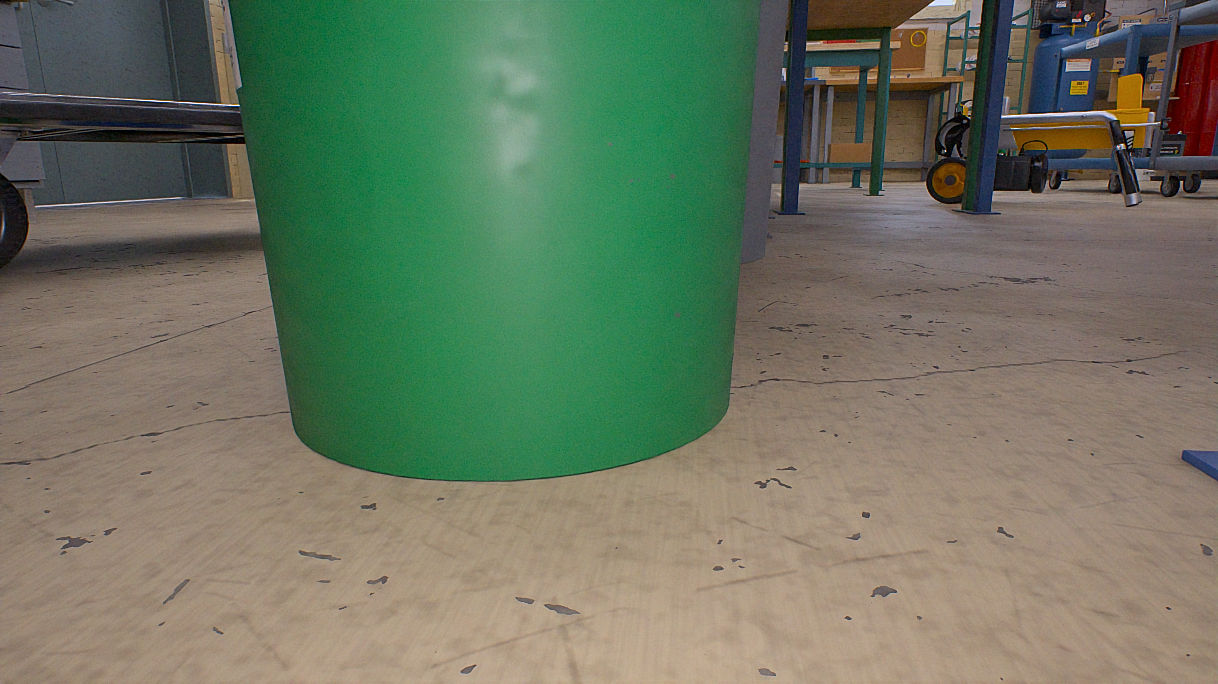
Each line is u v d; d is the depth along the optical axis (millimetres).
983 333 728
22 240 1204
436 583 299
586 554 320
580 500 372
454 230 357
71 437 469
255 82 385
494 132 345
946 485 385
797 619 273
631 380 402
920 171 7100
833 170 7205
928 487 383
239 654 257
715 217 421
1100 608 278
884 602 283
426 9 330
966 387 553
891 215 2405
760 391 549
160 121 1256
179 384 583
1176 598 284
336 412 411
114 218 2680
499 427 386
